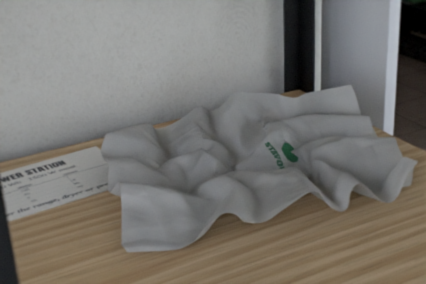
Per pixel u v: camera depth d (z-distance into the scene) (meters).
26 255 0.480
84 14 0.624
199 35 0.684
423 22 4.220
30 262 0.473
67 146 0.632
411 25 4.309
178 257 0.471
